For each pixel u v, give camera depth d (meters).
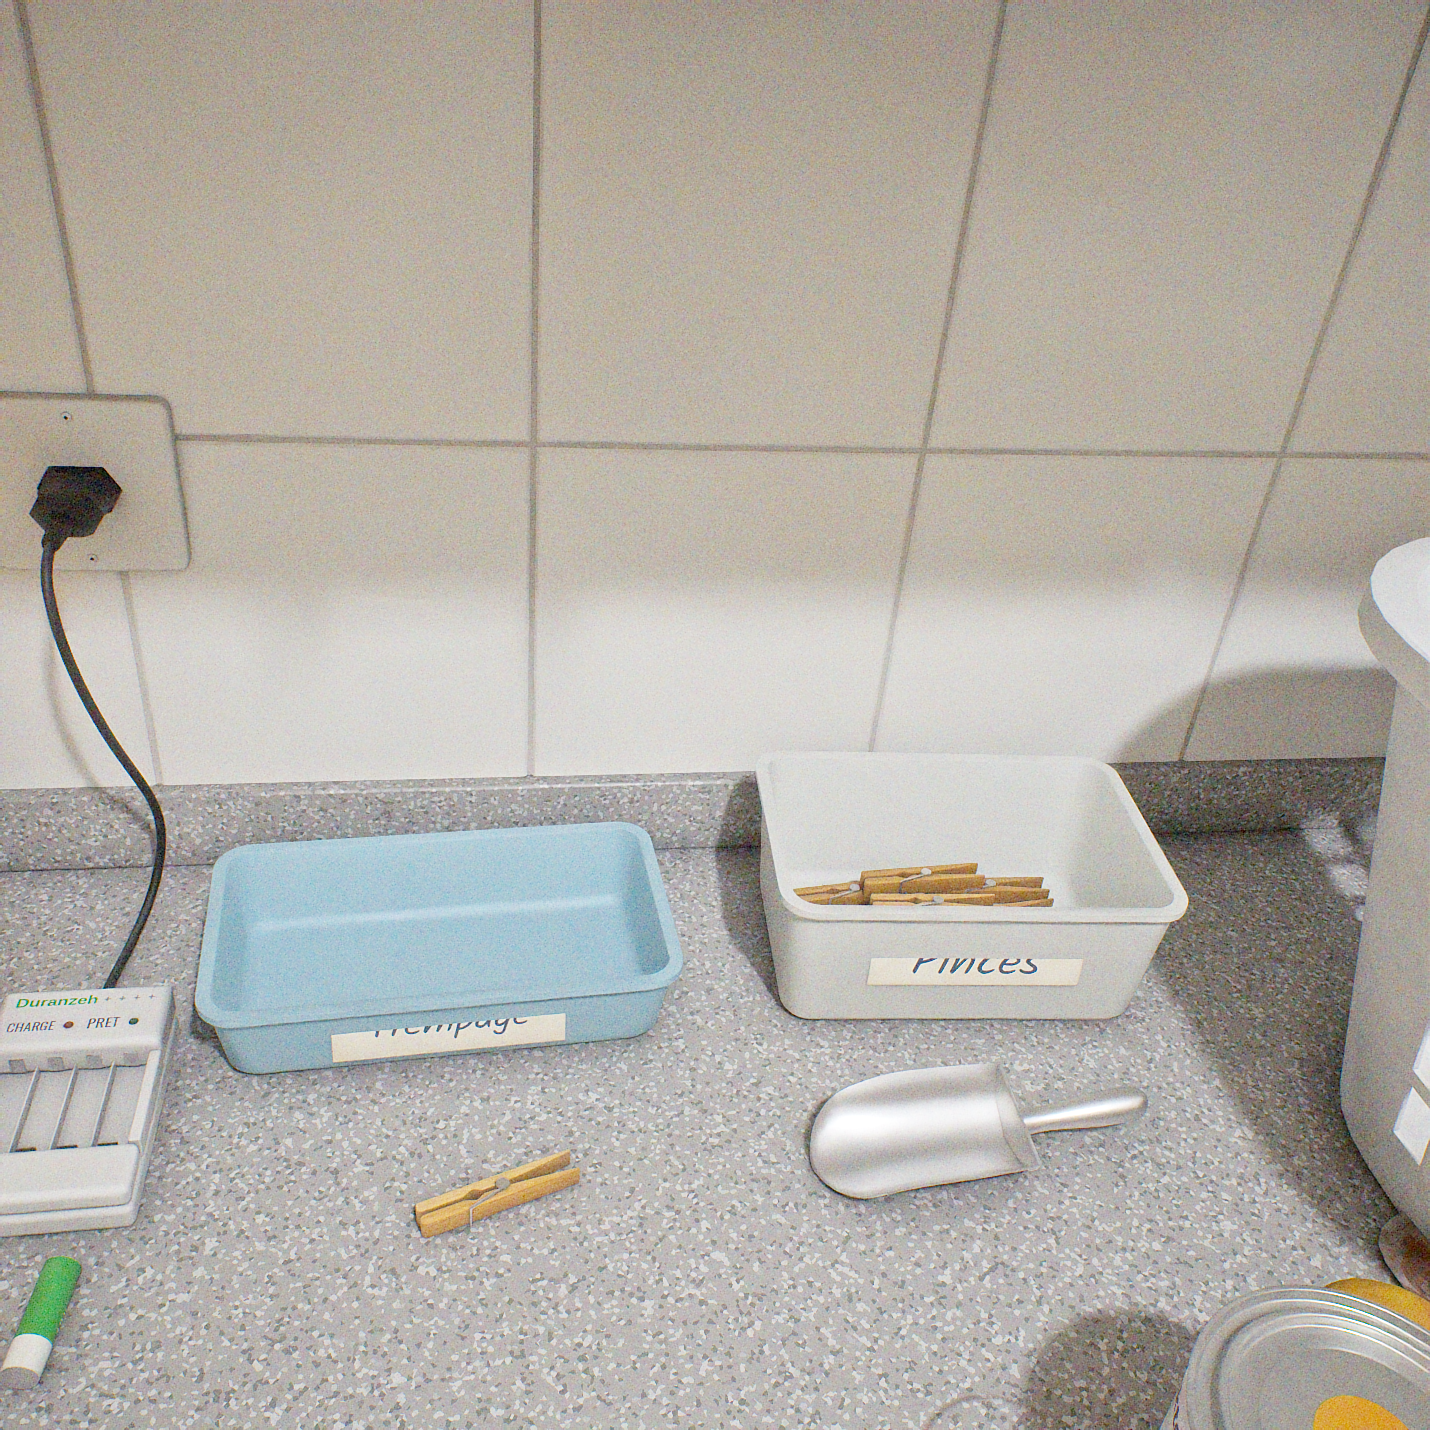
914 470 0.727
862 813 0.796
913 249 0.662
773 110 0.618
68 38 0.564
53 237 0.604
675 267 0.650
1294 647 0.830
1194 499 0.762
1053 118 0.639
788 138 0.626
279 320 0.636
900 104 0.625
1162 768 0.857
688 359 0.675
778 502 0.725
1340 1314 0.465
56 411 0.635
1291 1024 0.749
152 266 0.616
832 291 0.667
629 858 0.767
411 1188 0.616
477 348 0.657
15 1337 0.534
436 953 0.737
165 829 0.729
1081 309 0.692
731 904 0.794
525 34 0.587
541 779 0.796
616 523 0.718
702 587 0.746
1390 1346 0.461
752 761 0.816
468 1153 0.634
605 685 0.772
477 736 0.778
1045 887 0.825
